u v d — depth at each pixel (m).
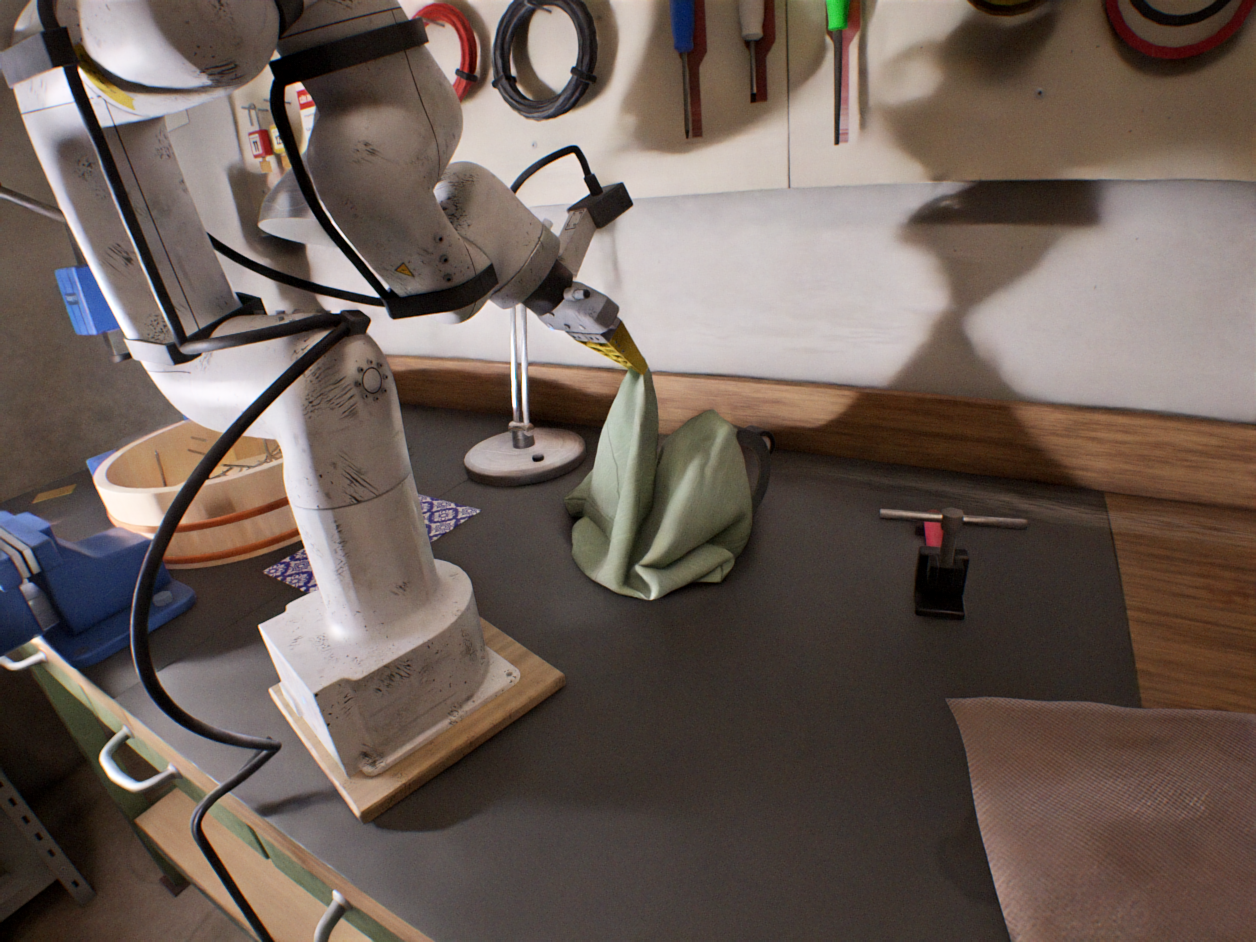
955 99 0.609
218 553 0.707
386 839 0.384
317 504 0.387
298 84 0.988
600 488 0.678
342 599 0.417
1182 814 0.335
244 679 0.532
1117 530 0.613
